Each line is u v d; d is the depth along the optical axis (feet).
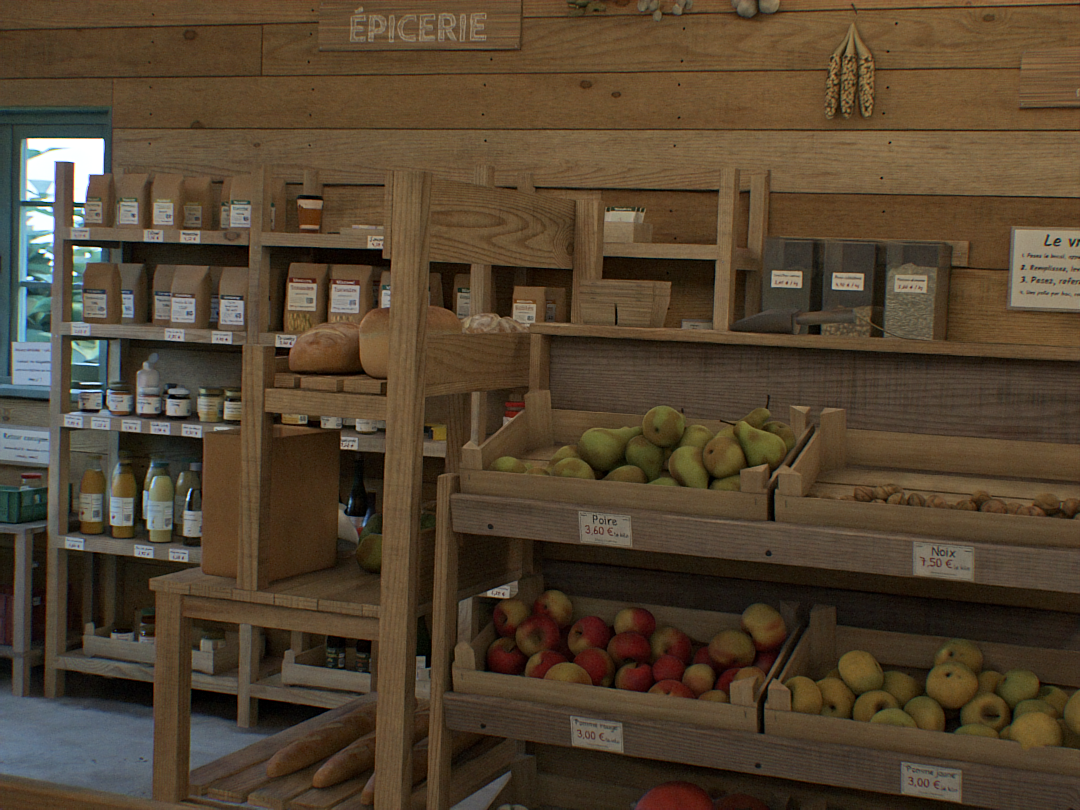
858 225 16.247
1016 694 8.403
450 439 11.928
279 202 18.020
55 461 18.389
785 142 16.468
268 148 18.608
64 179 18.155
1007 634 9.310
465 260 9.953
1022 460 8.878
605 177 17.061
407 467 9.113
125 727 17.494
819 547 8.322
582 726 8.831
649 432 8.921
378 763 9.274
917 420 9.431
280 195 18.019
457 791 9.951
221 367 18.976
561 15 17.251
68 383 18.430
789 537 8.365
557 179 17.254
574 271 11.515
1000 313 15.799
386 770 9.258
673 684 8.804
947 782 8.148
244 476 9.495
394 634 9.196
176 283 17.872
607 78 17.103
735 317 16.746
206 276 17.875
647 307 9.850
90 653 18.463
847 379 9.565
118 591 19.494
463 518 9.040
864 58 15.886
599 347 10.108
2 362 20.398
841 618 9.650
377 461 18.311
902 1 15.976
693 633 9.613
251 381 9.446
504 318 11.210
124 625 18.558
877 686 8.623
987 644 8.971
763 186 16.373
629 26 16.994
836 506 8.288
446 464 11.950
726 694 8.736
